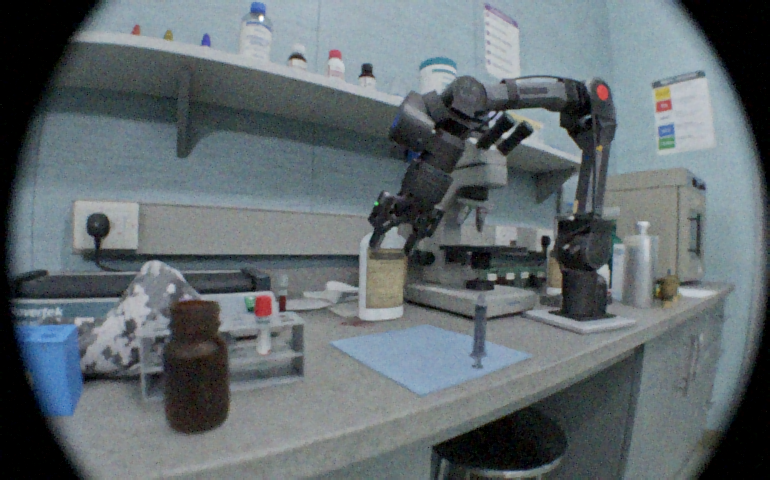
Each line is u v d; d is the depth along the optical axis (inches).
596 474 28.72
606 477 27.86
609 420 28.22
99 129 24.07
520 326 22.42
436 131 19.68
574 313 22.83
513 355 16.26
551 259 36.74
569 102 21.96
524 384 14.01
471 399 12.23
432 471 44.82
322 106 29.65
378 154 38.35
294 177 33.22
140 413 9.42
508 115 24.08
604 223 22.01
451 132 21.25
